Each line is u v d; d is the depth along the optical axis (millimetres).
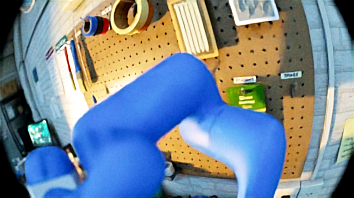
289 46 249
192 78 191
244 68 310
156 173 134
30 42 971
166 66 193
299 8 207
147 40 387
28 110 1592
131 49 420
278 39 255
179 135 454
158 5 338
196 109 211
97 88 558
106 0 396
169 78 183
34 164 109
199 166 467
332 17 183
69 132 993
